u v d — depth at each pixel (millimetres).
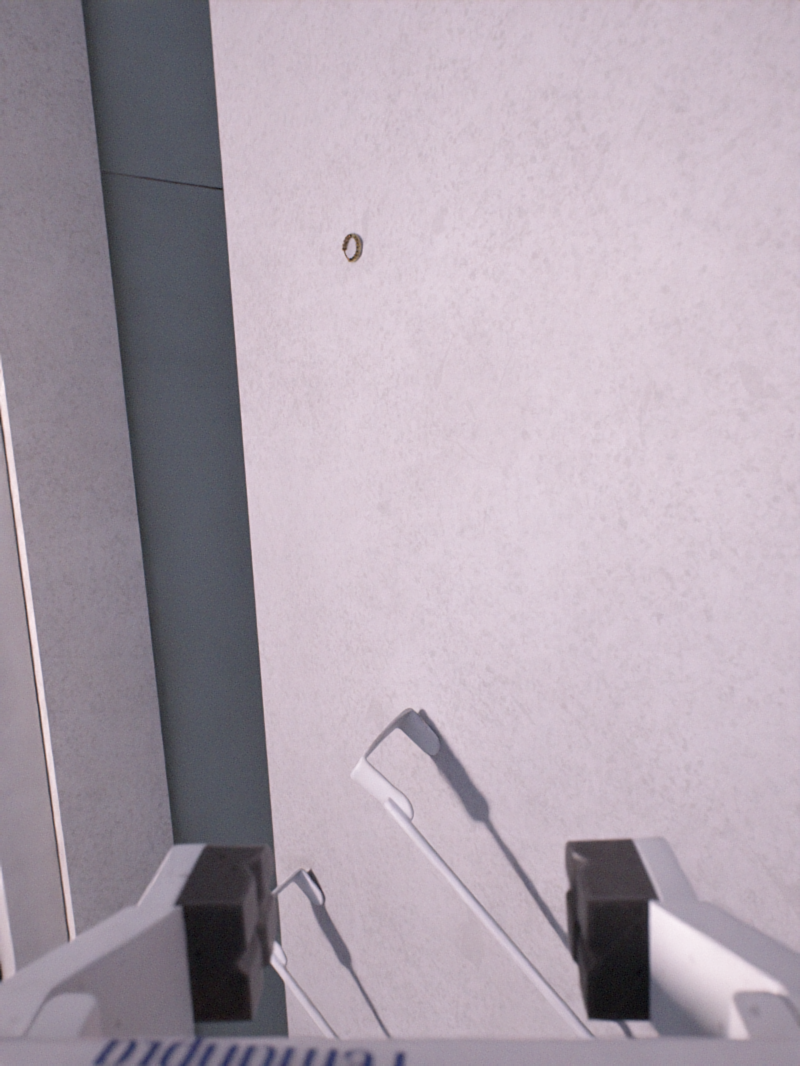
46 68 561
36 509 574
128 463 618
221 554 695
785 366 264
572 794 359
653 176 289
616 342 310
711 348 282
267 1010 757
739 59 262
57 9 564
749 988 87
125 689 627
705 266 280
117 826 630
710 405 285
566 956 375
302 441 478
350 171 412
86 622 603
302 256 453
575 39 305
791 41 249
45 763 607
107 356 602
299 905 560
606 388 316
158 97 633
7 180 548
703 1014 94
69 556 592
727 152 269
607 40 295
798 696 276
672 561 305
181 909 104
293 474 490
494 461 366
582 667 344
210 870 112
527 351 343
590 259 314
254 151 474
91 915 619
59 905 617
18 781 591
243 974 106
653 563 311
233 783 717
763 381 270
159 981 101
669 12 277
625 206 299
